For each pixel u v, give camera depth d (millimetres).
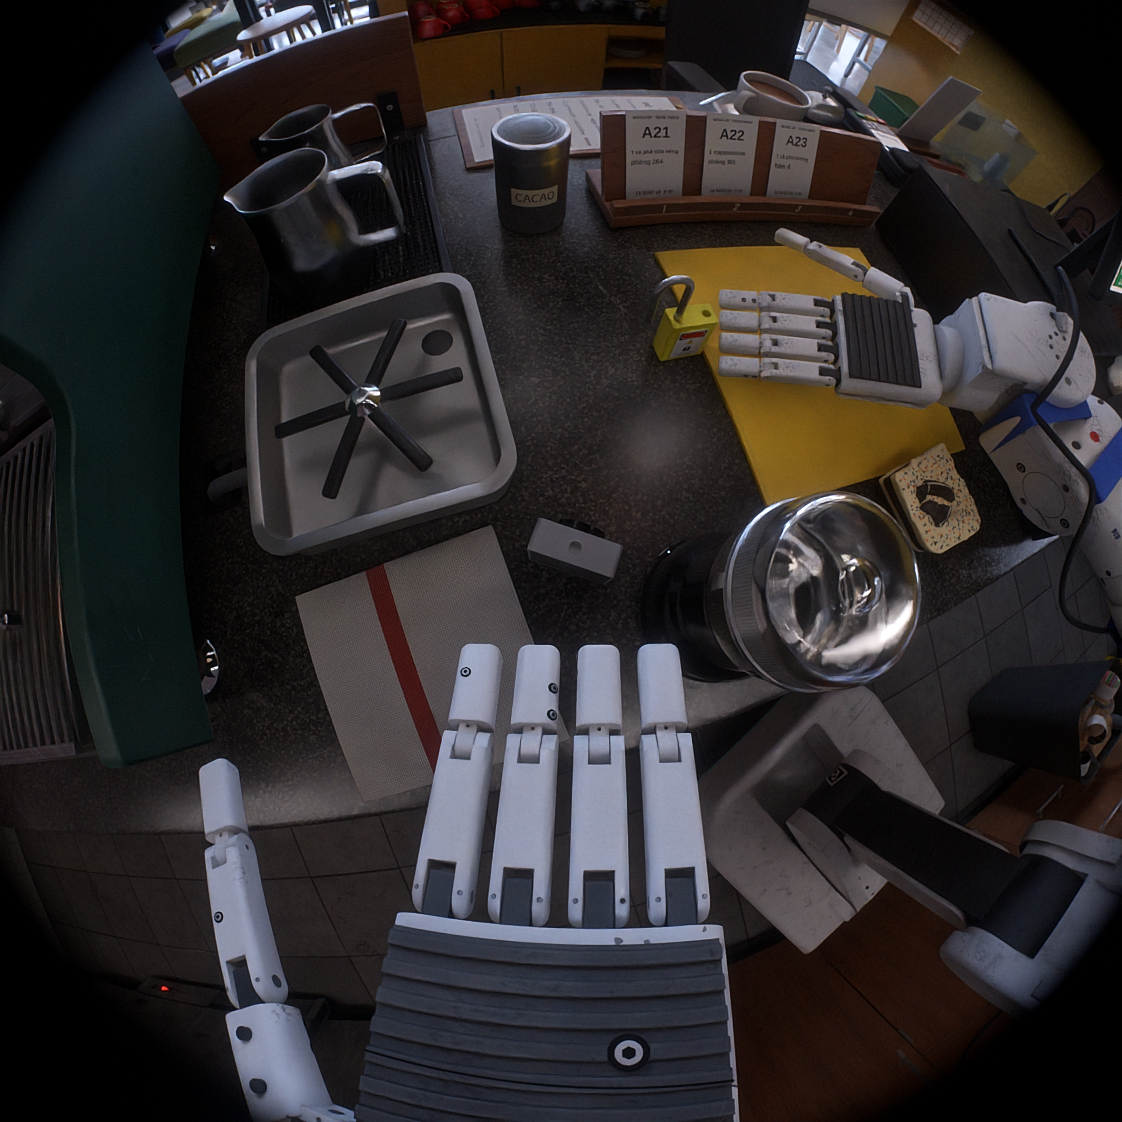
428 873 97
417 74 324
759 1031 654
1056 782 907
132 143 160
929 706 1217
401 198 358
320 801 267
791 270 370
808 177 354
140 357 206
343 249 288
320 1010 869
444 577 289
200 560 293
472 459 313
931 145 472
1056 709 828
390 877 1043
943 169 462
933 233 330
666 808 107
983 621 1284
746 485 328
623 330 346
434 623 284
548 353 338
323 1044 705
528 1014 61
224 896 84
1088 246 227
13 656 143
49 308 123
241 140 312
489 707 136
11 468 161
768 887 751
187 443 309
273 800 264
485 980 67
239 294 339
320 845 1043
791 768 956
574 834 104
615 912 87
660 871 94
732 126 304
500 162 289
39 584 152
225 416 315
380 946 988
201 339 328
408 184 360
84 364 155
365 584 285
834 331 285
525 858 99
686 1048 53
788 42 788
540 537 268
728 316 304
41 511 159
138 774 254
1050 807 831
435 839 102
